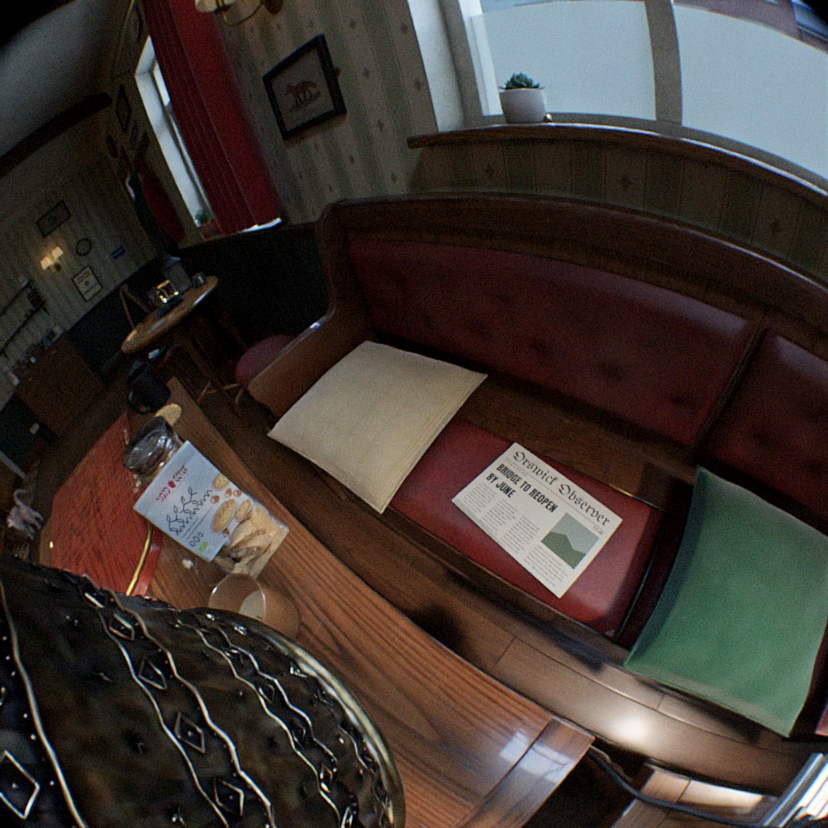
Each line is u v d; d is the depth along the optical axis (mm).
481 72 434
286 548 366
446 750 202
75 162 1494
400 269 734
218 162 670
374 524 1177
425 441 699
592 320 524
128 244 2700
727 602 316
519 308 613
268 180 794
